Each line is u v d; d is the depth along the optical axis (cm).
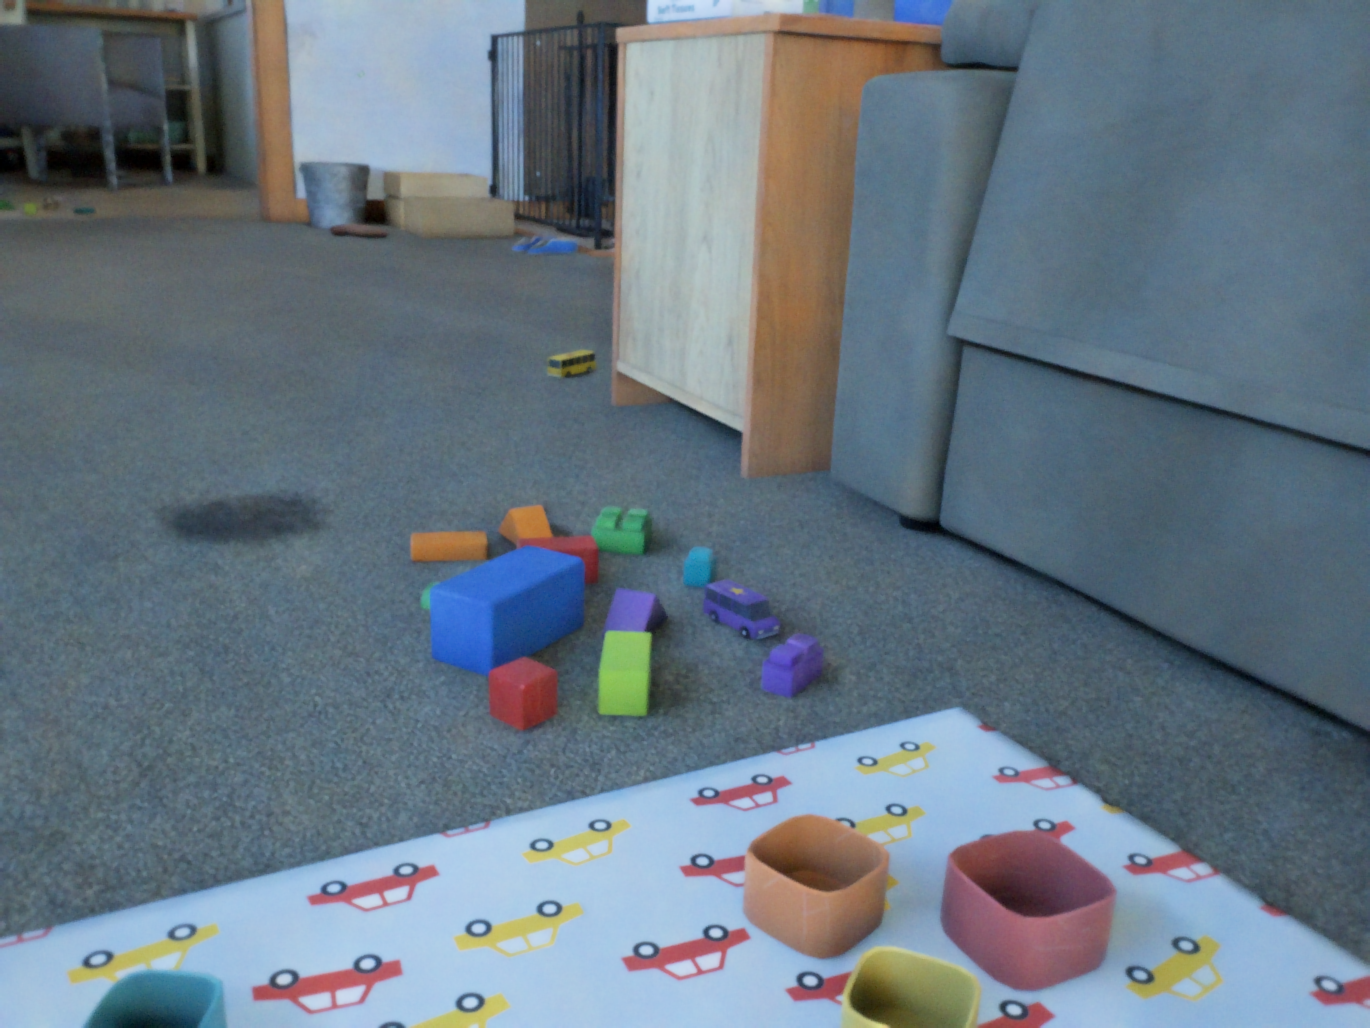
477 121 497.9
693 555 125.4
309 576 124.4
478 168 503.8
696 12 168.7
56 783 85.5
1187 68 105.3
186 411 186.8
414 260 377.2
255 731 93.6
